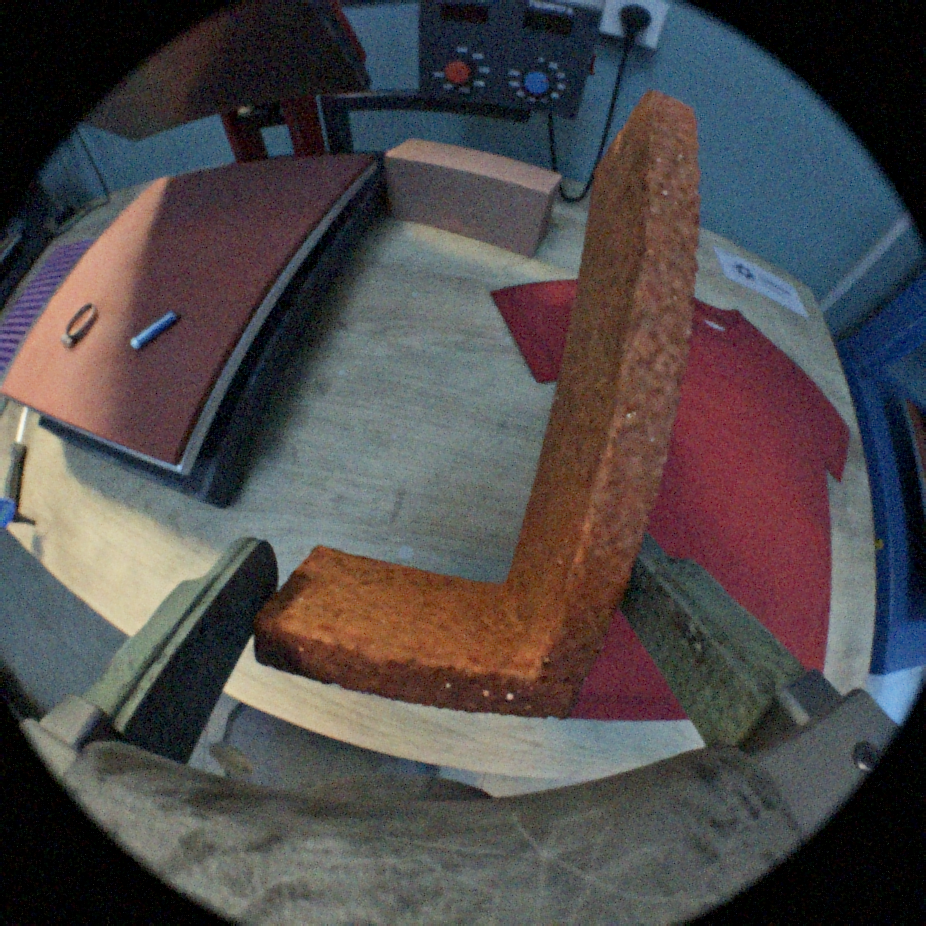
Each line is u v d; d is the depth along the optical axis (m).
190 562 0.274
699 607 0.062
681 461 0.327
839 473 0.339
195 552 0.278
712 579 0.070
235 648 0.073
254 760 0.618
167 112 0.203
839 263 0.405
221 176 0.302
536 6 0.165
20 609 0.805
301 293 0.314
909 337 0.315
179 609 0.061
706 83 0.260
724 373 0.371
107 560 0.263
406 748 0.237
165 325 0.212
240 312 0.222
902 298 0.306
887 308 0.351
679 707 0.246
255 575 0.090
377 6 0.247
